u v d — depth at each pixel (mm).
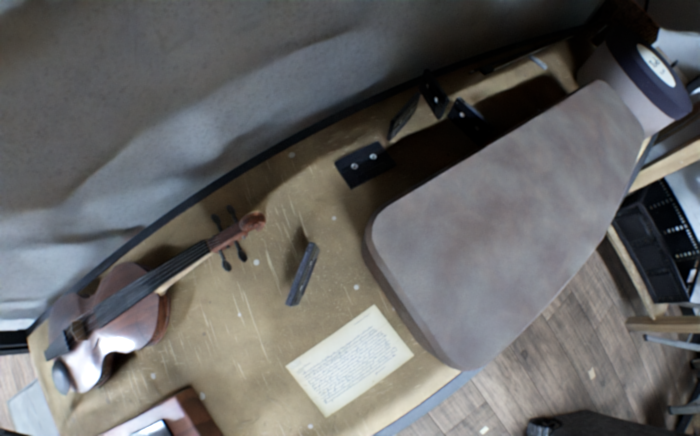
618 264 1048
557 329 948
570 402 837
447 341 275
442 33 510
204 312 386
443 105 474
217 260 414
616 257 1060
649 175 614
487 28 571
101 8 145
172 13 204
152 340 340
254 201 449
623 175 362
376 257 307
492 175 342
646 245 766
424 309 286
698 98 549
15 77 121
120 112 256
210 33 256
